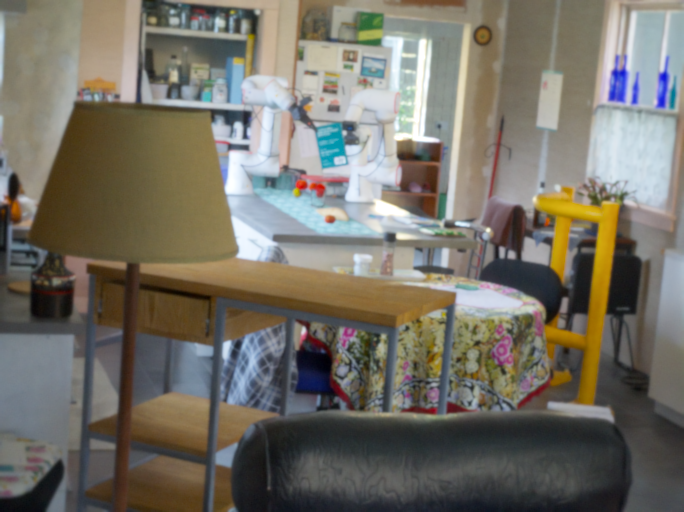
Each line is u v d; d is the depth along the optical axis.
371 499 2.678
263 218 5.865
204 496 3.879
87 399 4.018
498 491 2.769
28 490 2.982
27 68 7.458
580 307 7.311
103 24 7.541
